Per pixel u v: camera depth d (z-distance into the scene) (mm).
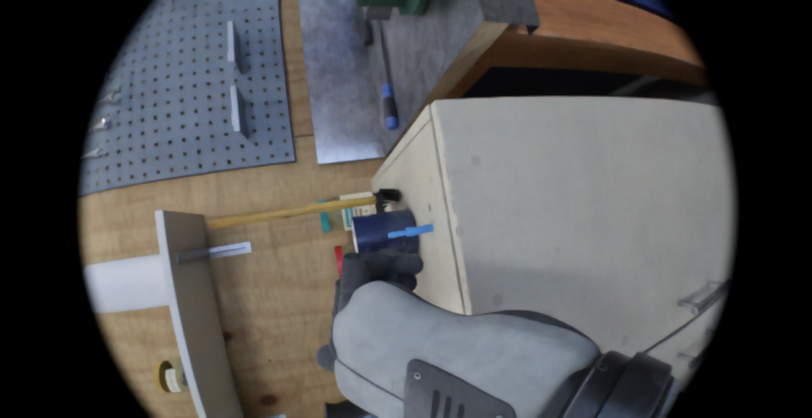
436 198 346
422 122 352
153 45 688
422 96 475
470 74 500
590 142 363
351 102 820
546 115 347
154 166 681
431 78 427
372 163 846
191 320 568
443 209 330
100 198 650
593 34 383
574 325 339
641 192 384
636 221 377
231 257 735
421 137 364
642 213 382
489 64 426
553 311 332
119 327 641
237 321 728
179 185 712
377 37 706
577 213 350
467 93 819
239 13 756
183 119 706
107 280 517
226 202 741
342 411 573
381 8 453
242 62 753
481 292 310
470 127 319
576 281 343
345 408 579
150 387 649
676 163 413
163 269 522
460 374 92
